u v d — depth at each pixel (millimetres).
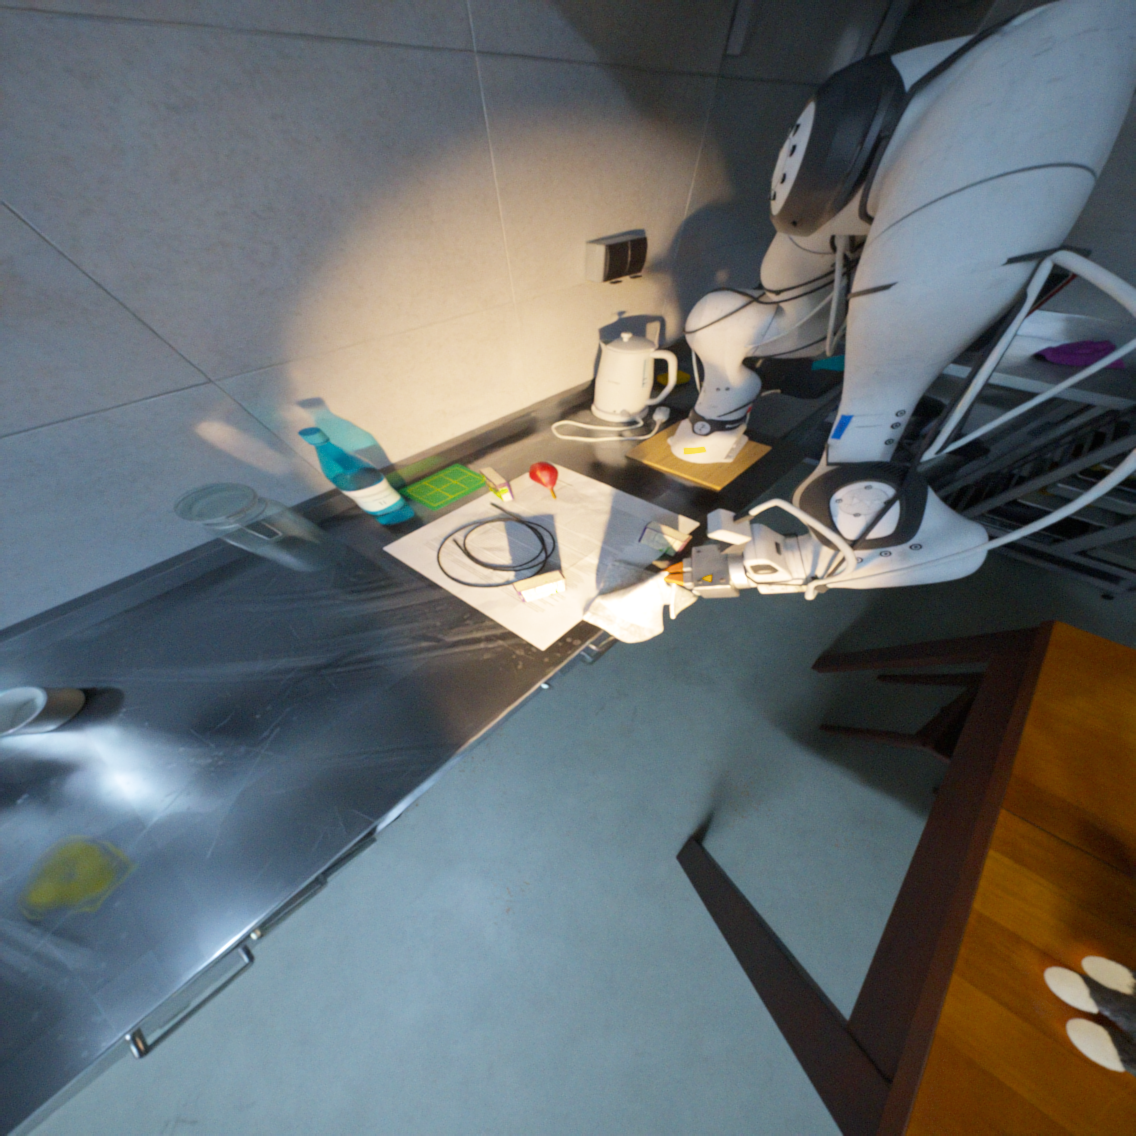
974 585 1595
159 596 611
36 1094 300
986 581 1609
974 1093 360
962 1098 358
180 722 485
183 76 315
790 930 916
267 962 878
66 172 311
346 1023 820
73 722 484
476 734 477
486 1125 738
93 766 452
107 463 468
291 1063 785
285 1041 804
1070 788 524
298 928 915
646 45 526
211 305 427
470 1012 830
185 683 518
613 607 554
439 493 777
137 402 446
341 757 459
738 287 1201
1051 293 1215
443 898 951
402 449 768
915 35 822
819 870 989
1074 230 1190
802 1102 756
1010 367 1247
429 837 1031
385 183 449
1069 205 195
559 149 550
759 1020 824
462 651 550
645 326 1018
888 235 232
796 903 947
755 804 1084
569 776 1128
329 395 589
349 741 471
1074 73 173
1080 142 182
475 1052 795
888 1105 366
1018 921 437
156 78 307
